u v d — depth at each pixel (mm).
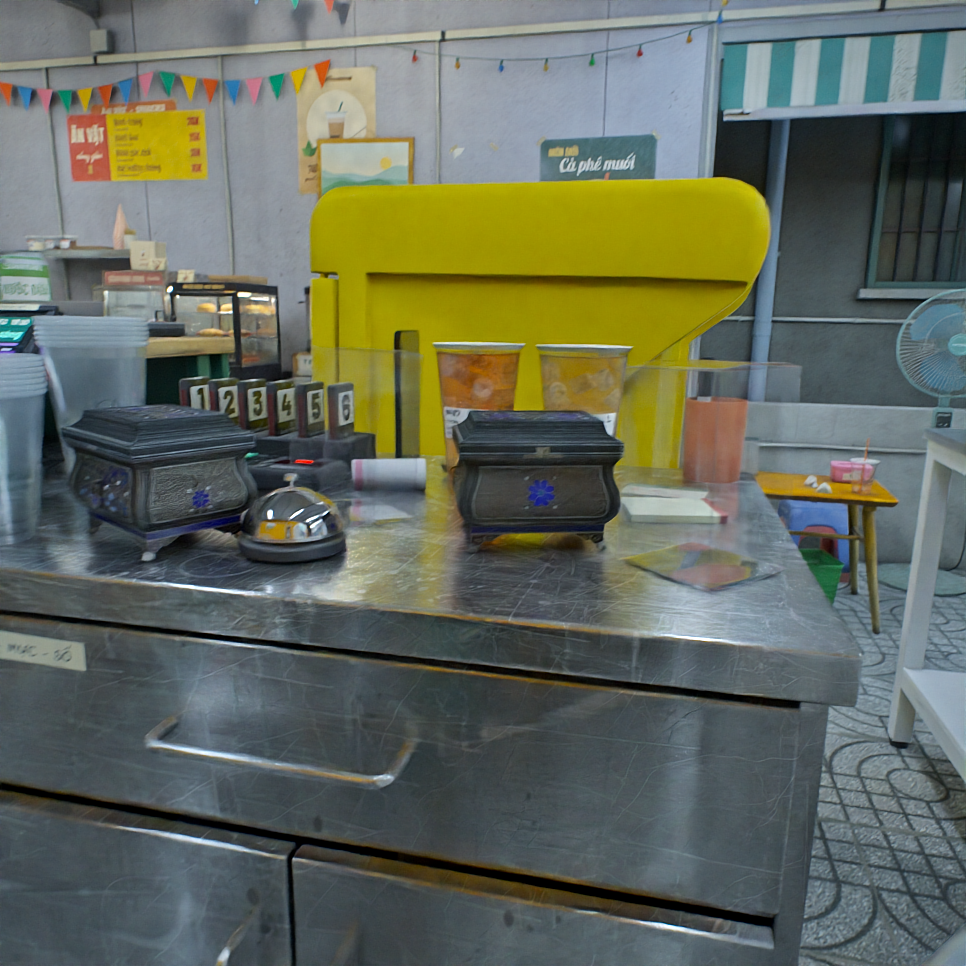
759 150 4115
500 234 1085
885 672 2427
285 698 522
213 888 572
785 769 452
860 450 3465
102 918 605
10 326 868
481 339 1141
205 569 550
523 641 468
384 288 1174
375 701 506
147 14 3807
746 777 458
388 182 3693
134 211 4046
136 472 546
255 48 3698
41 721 576
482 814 505
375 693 505
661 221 1014
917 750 1982
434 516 709
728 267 1000
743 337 4330
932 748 1992
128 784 570
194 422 580
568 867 499
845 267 4138
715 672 445
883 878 1520
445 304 1148
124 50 3873
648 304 1056
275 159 3813
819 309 4211
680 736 462
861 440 3466
